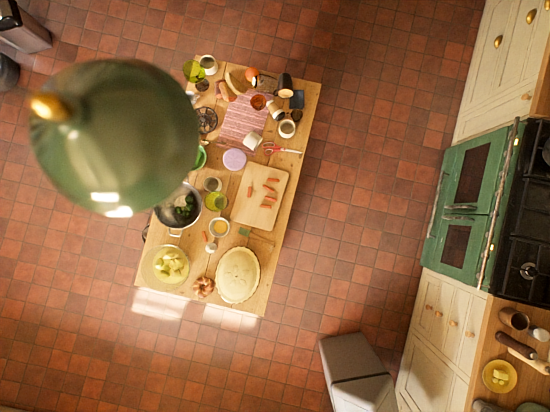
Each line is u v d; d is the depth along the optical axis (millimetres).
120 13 2489
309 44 2479
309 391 2367
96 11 2490
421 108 2457
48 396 2367
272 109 1489
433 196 2429
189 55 2475
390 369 2374
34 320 2390
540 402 1478
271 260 1515
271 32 2483
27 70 2470
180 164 579
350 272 2405
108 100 491
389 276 2403
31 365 2376
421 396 1947
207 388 2368
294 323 2389
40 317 2391
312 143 2446
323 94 2462
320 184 2433
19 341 2384
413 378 2082
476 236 1732
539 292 1530
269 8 2491
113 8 2491
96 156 496
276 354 2379
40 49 2455
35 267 2407
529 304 1526
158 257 1484
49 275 2404
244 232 1518
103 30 2484
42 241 2415
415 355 2127
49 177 543
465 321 1703
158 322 2389
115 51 2477
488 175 1762
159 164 544
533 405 1445
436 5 2492
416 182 2433
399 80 2467
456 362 1695
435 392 1822
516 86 1779
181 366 2375
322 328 2387
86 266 2407
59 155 500
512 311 1439
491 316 1494
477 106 2124
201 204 1405
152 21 2487
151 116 525
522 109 1681
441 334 1886
